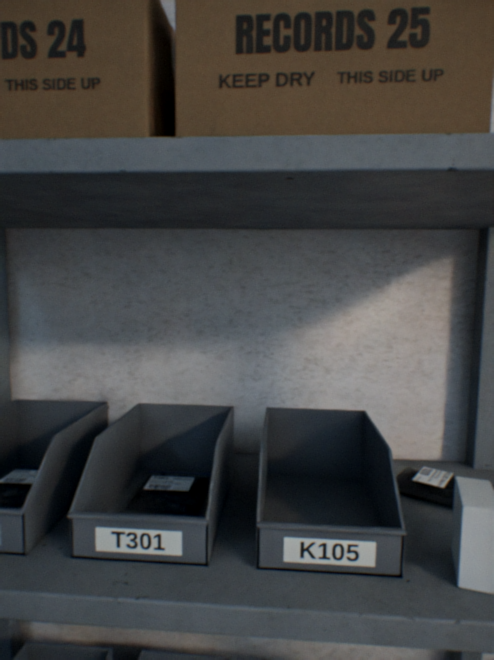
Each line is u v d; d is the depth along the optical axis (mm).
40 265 829
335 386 809
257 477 715
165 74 523
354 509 607
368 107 438
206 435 719
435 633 414
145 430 726
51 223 739
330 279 791
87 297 828
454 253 771
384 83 434
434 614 420
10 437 721
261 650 870
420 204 529
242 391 823
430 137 373
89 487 536
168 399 835
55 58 457
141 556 492
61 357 843
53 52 456
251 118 449
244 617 427
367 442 661
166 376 831
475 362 758
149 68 462
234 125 451
